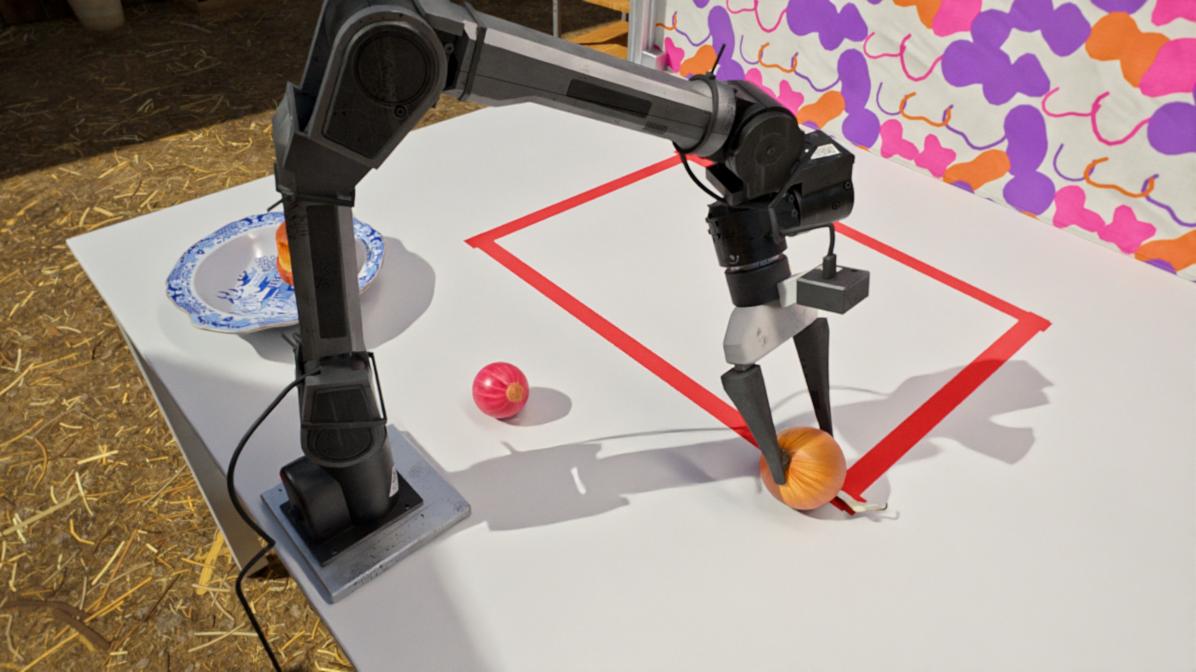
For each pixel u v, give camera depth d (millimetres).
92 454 1724
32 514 1595
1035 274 1008
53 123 3019
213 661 1364
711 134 531
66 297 2159
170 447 1746
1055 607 631
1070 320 932
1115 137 1000
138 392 1874
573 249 1025
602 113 495
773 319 626
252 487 704
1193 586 650
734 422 784
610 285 963
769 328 622
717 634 604
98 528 1573
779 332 632
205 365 829
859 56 1218
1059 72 1016
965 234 1081
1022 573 655
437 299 931
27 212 2506
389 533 653
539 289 952
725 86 534
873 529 686
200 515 1604
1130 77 960
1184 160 954
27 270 2258
